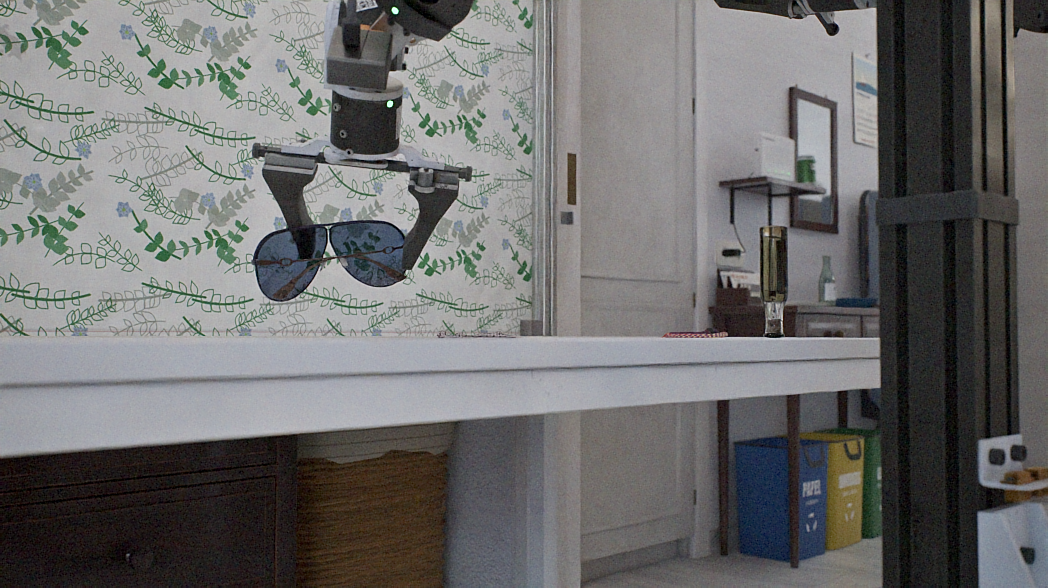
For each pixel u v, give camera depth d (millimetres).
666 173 3194
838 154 4053
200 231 1304
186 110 1295
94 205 1209
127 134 1239
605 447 2942
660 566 3141
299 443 1758
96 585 1388
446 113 1608
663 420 3151
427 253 1573
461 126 1630
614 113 3011
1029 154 4521
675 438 3194
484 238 1660
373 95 796
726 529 3293
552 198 1735
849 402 4069
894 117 641
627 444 3017
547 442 1691
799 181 3574
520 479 1921
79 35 1201
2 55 1140
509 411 718
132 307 1238
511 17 1717
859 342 1074
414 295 1552
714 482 3354
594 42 2951
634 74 3086
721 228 3423
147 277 1253
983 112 618
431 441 1938
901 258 643
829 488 3388
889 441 636
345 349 607
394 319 1524
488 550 1996
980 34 624
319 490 1774
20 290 1147
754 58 3604
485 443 2011
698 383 882
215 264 1318
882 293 642
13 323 1141
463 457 2052
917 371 624
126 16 1242
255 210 1362
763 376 957
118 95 1233
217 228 1321
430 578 1946
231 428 564
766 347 943
